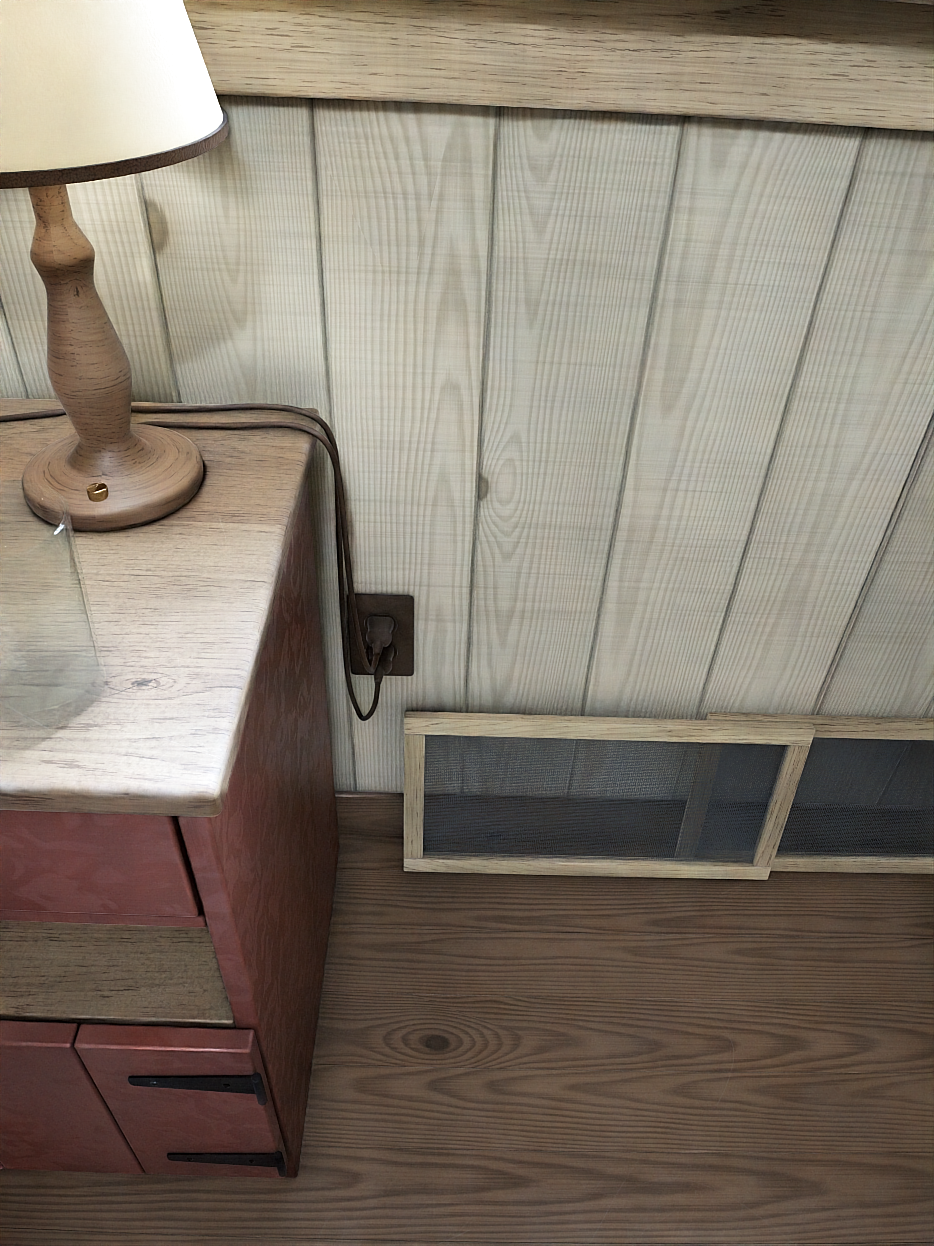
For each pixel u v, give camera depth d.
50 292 0.569
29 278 0.730
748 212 0.696
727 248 0.715
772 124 0.656
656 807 1.110
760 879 1.171
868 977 1.078
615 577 0.931
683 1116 0.951
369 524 0.888
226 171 0.678
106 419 0.621
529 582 0.935
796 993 1.060
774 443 0.831
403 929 1.104
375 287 0.736
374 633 0.937
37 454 0.672
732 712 1.060
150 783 0.468
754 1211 0.884
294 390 0.796
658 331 0.760
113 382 0.606
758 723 1.043
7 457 0.699
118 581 0.590
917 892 1.171
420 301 0.743
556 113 0.652
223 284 0.735
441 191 0.687
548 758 1.068
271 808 0.697
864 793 1.157
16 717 0.498
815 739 1.090
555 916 1.126
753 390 0.794
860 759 1.114
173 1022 0.673
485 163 0.674
